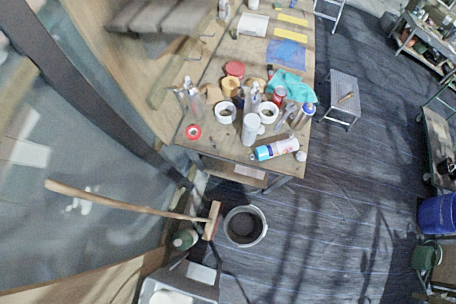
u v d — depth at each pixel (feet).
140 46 1.496
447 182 4.505
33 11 0.506
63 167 4.687
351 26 8.890
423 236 4.494
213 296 2.285
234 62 3.285
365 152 5.845
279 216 5.103
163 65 2.004
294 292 4.232
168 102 2.416
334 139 6.026
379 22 9.580
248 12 4.329
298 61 3.616
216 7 2.733
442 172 4.453
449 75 6.715
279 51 3.706
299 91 3.202
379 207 5.094
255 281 4.401
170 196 5.305
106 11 0.962
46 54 0.706
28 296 0.550
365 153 5.831
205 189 5.394
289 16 4.308
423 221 4.417
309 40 3.924
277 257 4.661
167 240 4.170
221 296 4.223
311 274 4.422
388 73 7.483
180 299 2.570
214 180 5.496
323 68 7.285
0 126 0.514
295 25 4.151
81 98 1.112
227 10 3.030
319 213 5.105
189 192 5.268
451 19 4.908
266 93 3.280
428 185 5.273
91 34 0.933
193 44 2.425
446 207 3.510
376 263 4.369
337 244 4.729
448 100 7.210
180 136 2.954
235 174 4.786
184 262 3.894
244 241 4.330
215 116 3.093
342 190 5.360
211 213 4.731
